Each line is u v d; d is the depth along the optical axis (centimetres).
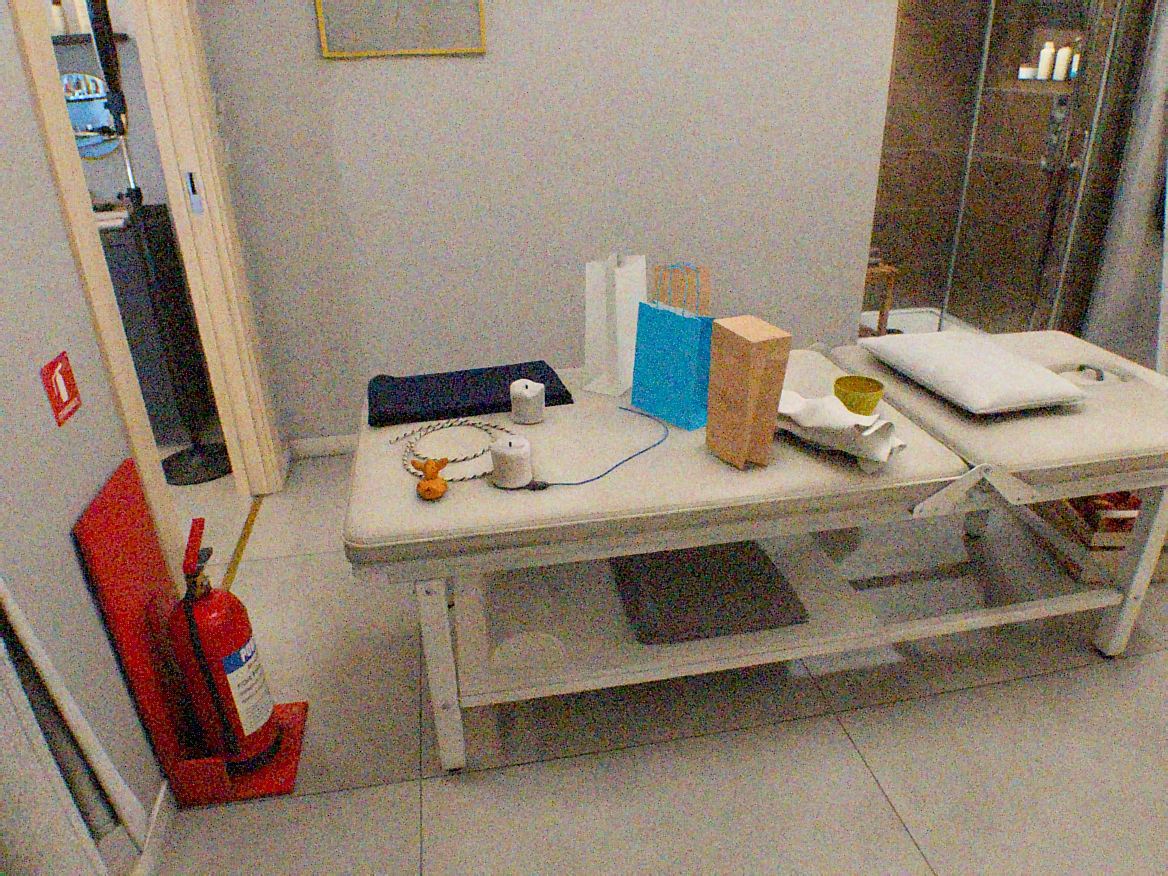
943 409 163.7
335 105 241.5
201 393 322.0
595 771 157.7
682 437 153.0
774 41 256.7
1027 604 171.5
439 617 140.3
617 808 149.4
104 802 89.1
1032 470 144.2
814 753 160.3
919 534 234.0
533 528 129.6
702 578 177.9
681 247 281.7
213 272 231.4
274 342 269.8
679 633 160.7
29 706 78.2
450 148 253.3
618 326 166.4
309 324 269.4
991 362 165.4
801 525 146.9
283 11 227.7
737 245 285.2
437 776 157.1
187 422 277.0
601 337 170.7
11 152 113.3
